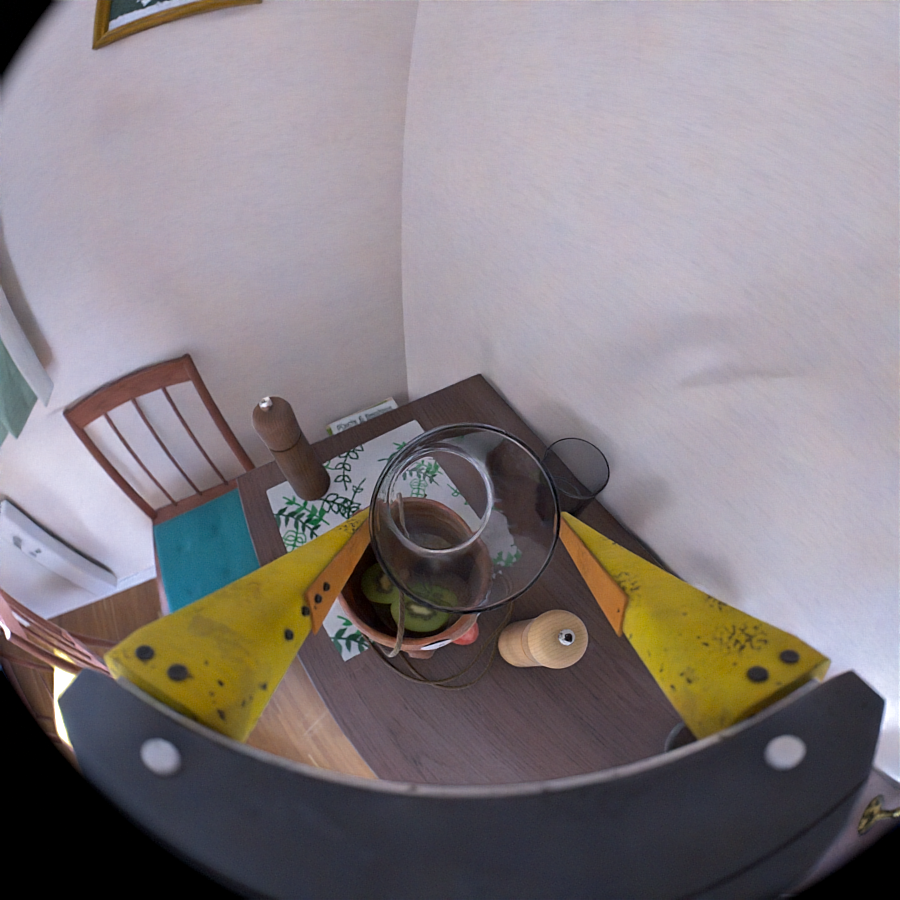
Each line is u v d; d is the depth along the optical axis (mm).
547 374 492
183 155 320
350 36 369
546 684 283
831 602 218
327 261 655
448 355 744
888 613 155
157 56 169
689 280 279
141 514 577
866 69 87
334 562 87
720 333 272
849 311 175
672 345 317
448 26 362
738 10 130
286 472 336
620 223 312
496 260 492
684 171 240
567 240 374
